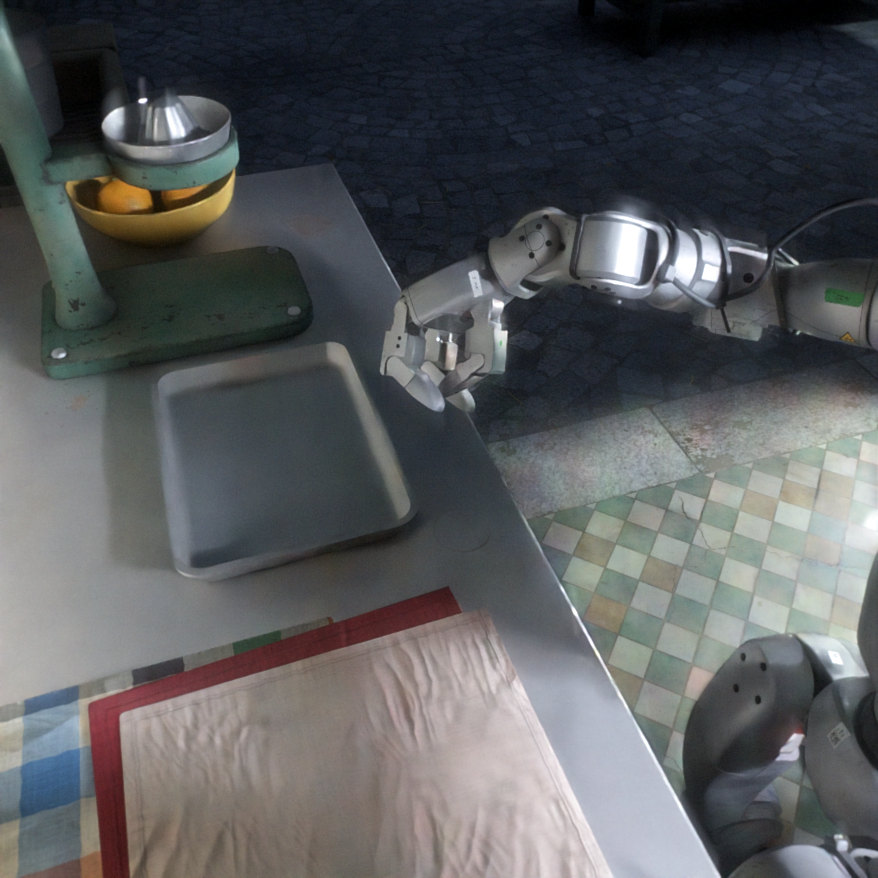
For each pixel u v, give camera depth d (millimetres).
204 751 573
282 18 4454
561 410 2136
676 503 1896
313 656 627
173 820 540
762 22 4380
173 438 802
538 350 2323
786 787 1421
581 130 3402
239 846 528
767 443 2044
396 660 626
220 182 1129
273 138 3351
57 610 663
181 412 835
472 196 2993
